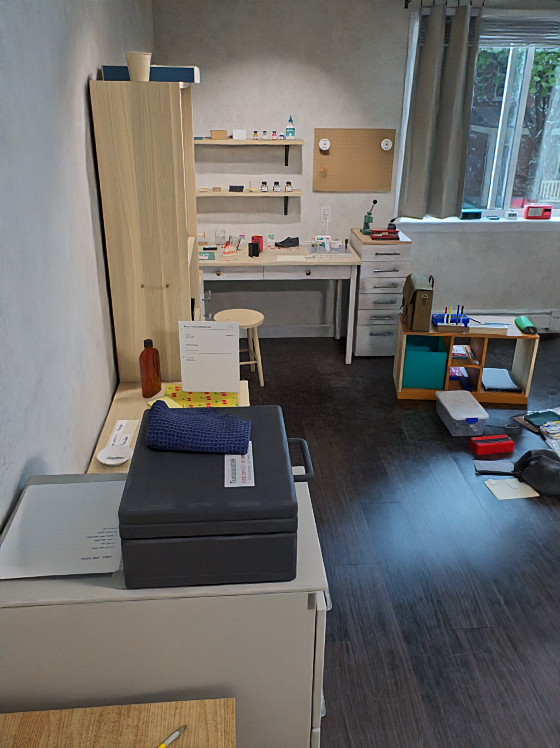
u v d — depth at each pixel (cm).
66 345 177.6
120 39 281.4
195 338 233.2
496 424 377.2
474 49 423.3
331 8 414.1
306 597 110.6
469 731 197.9
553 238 488.9
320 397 406.5
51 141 167.5
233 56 420.5
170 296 238.1
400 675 215.9
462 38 412.9
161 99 210.9
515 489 316.0
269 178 453.5
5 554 115.0
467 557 270.3
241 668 116.1
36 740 107.5
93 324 212.7
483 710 204.6
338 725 198.9
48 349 160.3
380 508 300.6
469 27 419.8
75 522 123.5
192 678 116.1
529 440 360.8
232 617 111.0
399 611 242.0
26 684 113.3
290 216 465.5
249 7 410.1
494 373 421.5
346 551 272.4
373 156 451.2
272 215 464.2
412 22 420.1
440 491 313.9
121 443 206.7
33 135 152.3
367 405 397.2
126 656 112.6
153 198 223.4
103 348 228.2
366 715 202.2
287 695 119.9
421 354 396.6
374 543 277.5
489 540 280.7
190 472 111.7
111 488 133.9
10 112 136.7
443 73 430.9
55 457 164.6
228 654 114.5
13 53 139.7
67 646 110.5
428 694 209.5
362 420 379.3
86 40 212.9
